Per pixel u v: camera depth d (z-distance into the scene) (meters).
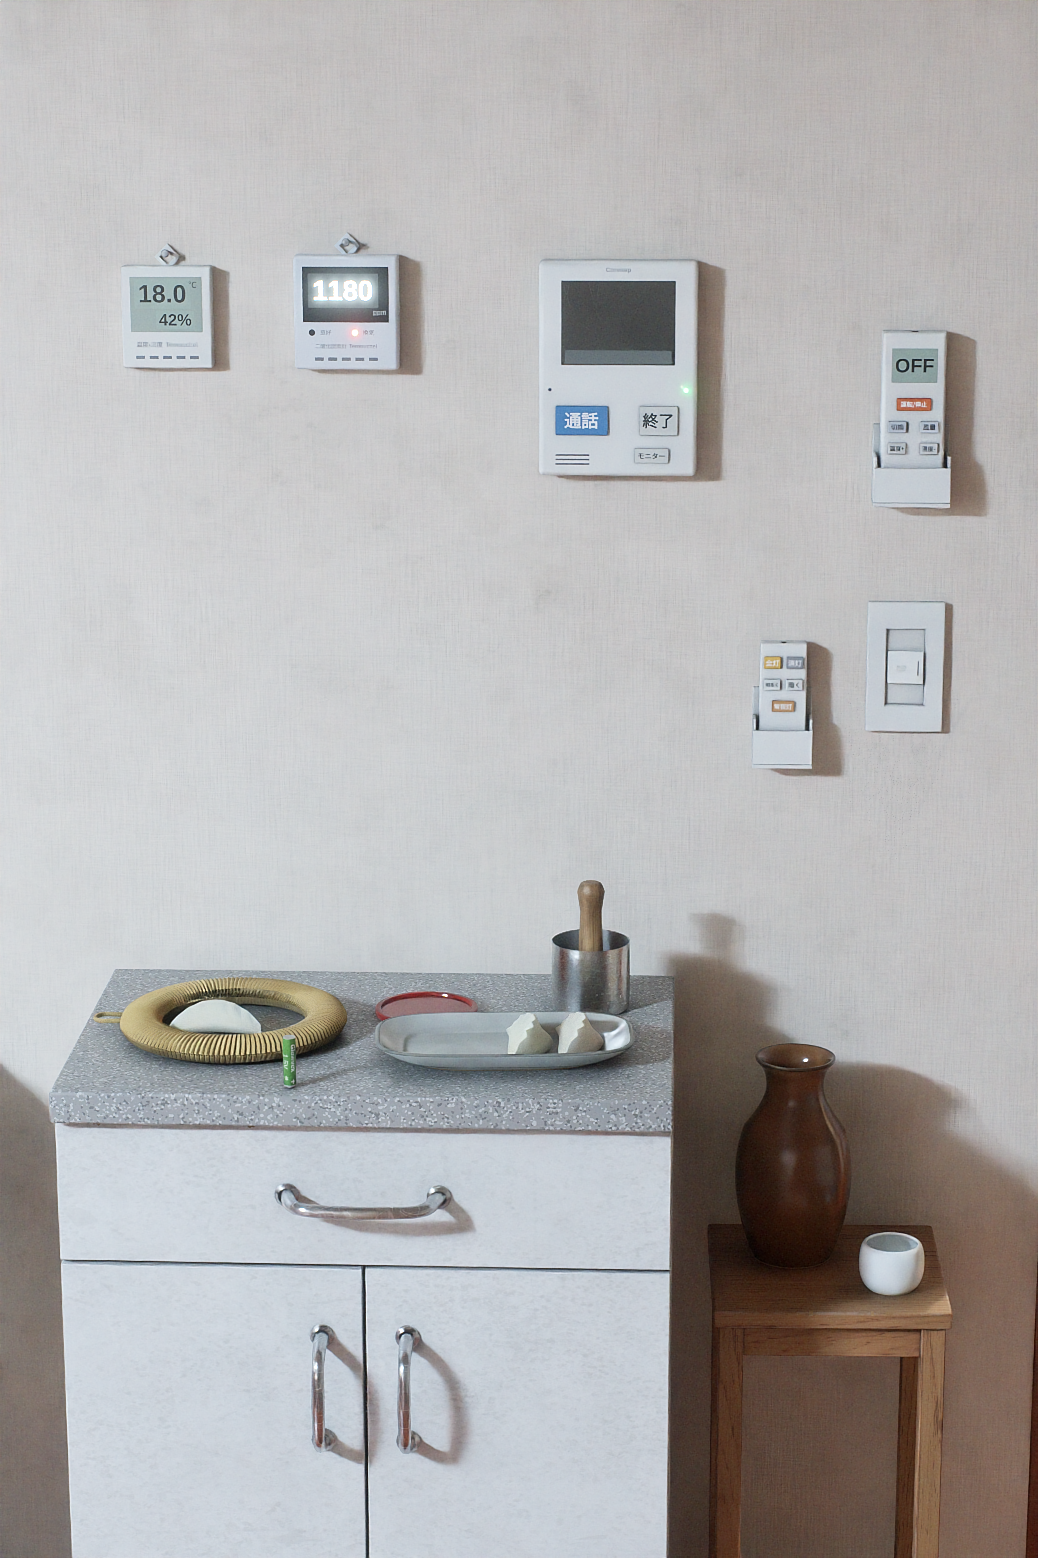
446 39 2.967
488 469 3.058
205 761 3.137
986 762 3.103
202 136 2.998
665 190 2.990
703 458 3.047
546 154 2.987
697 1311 3.247
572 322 2.996
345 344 3.012
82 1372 2.917
